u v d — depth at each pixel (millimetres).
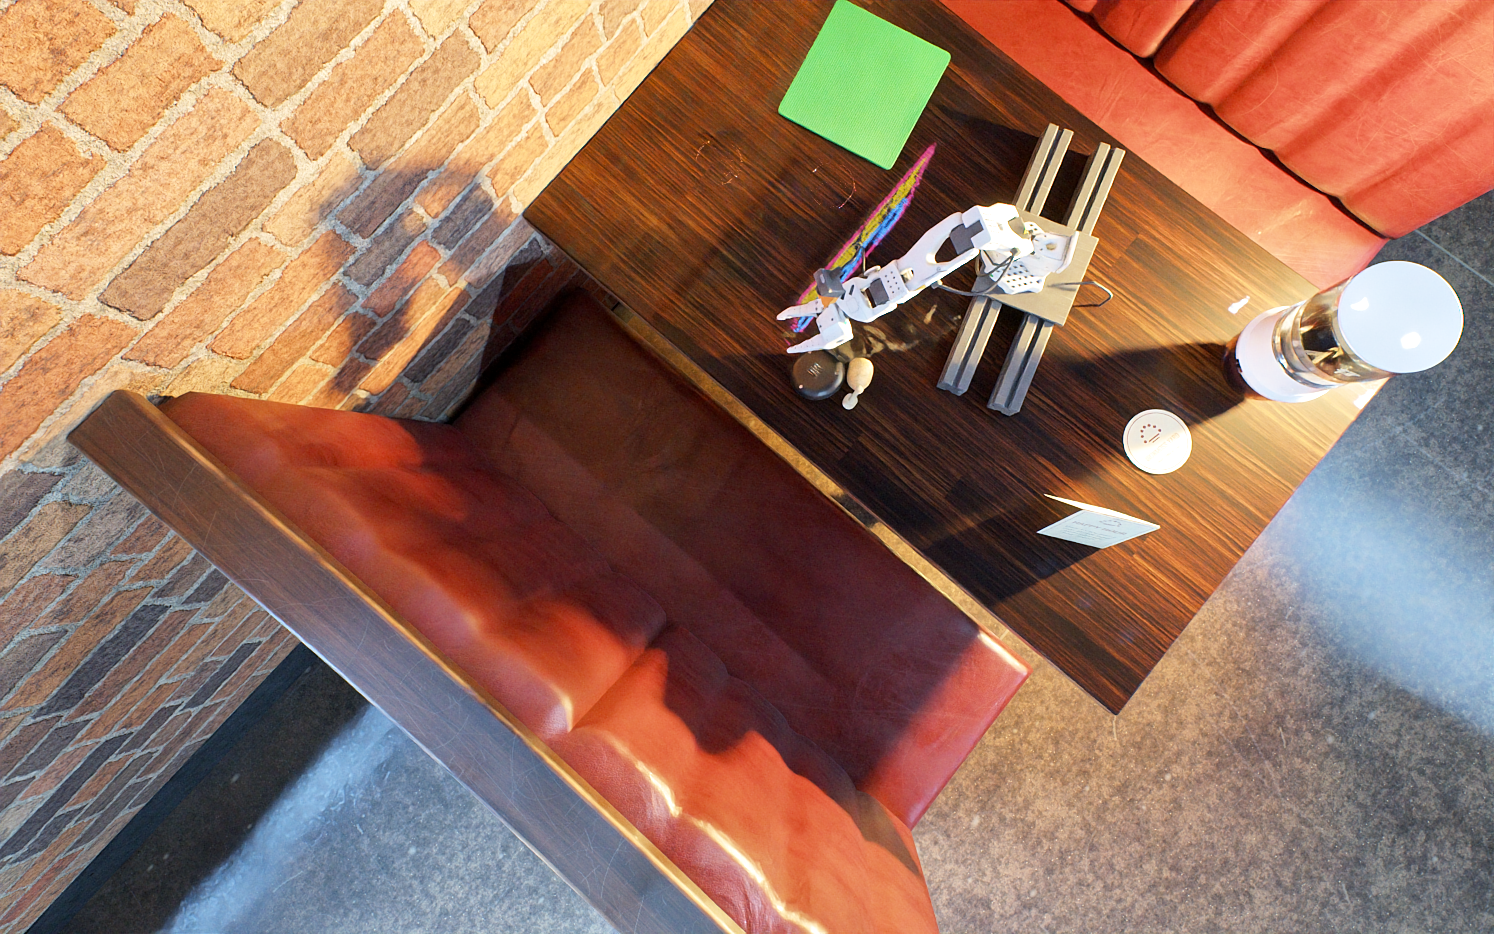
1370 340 948
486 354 1477
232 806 1842
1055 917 1834
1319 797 1875
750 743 1160
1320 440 1204
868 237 1236
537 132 1128
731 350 1211
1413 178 1420
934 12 1283
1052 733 1882
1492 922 1848
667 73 1265
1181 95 1593
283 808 1843
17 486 844
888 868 1147
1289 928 1839
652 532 1474
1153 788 1871
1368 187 1487
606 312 1535
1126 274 1233
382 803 1846
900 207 1243
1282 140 1522
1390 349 946
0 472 815
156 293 808
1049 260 1114
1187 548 1182
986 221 962
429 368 1342
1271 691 1902
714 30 1275
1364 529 1952
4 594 939
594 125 1238
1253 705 1897
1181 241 1241
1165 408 1208
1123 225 1243
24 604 977
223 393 985
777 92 1264
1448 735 1896
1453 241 2044
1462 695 1907
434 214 1066
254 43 711
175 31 653
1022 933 1829
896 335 1217
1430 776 1884
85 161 667
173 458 841
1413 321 951
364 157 899
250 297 909
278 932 1812
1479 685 1911
